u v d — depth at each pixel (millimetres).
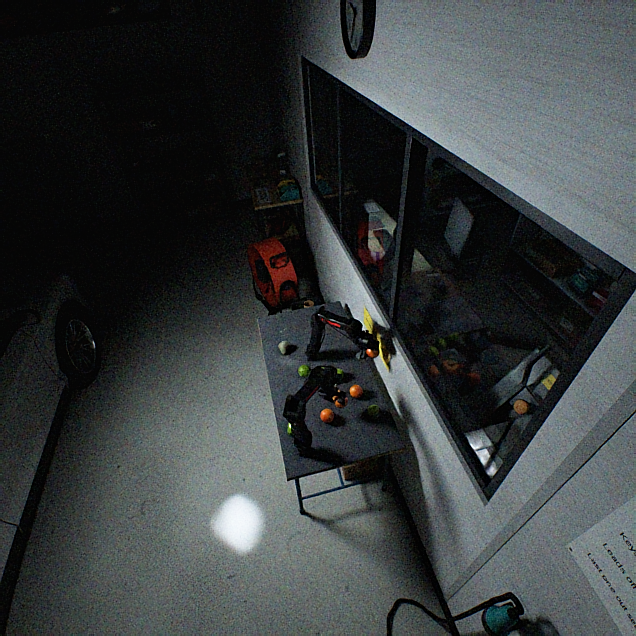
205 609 2008
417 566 2095
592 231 646
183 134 4791
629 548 696
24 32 3774
